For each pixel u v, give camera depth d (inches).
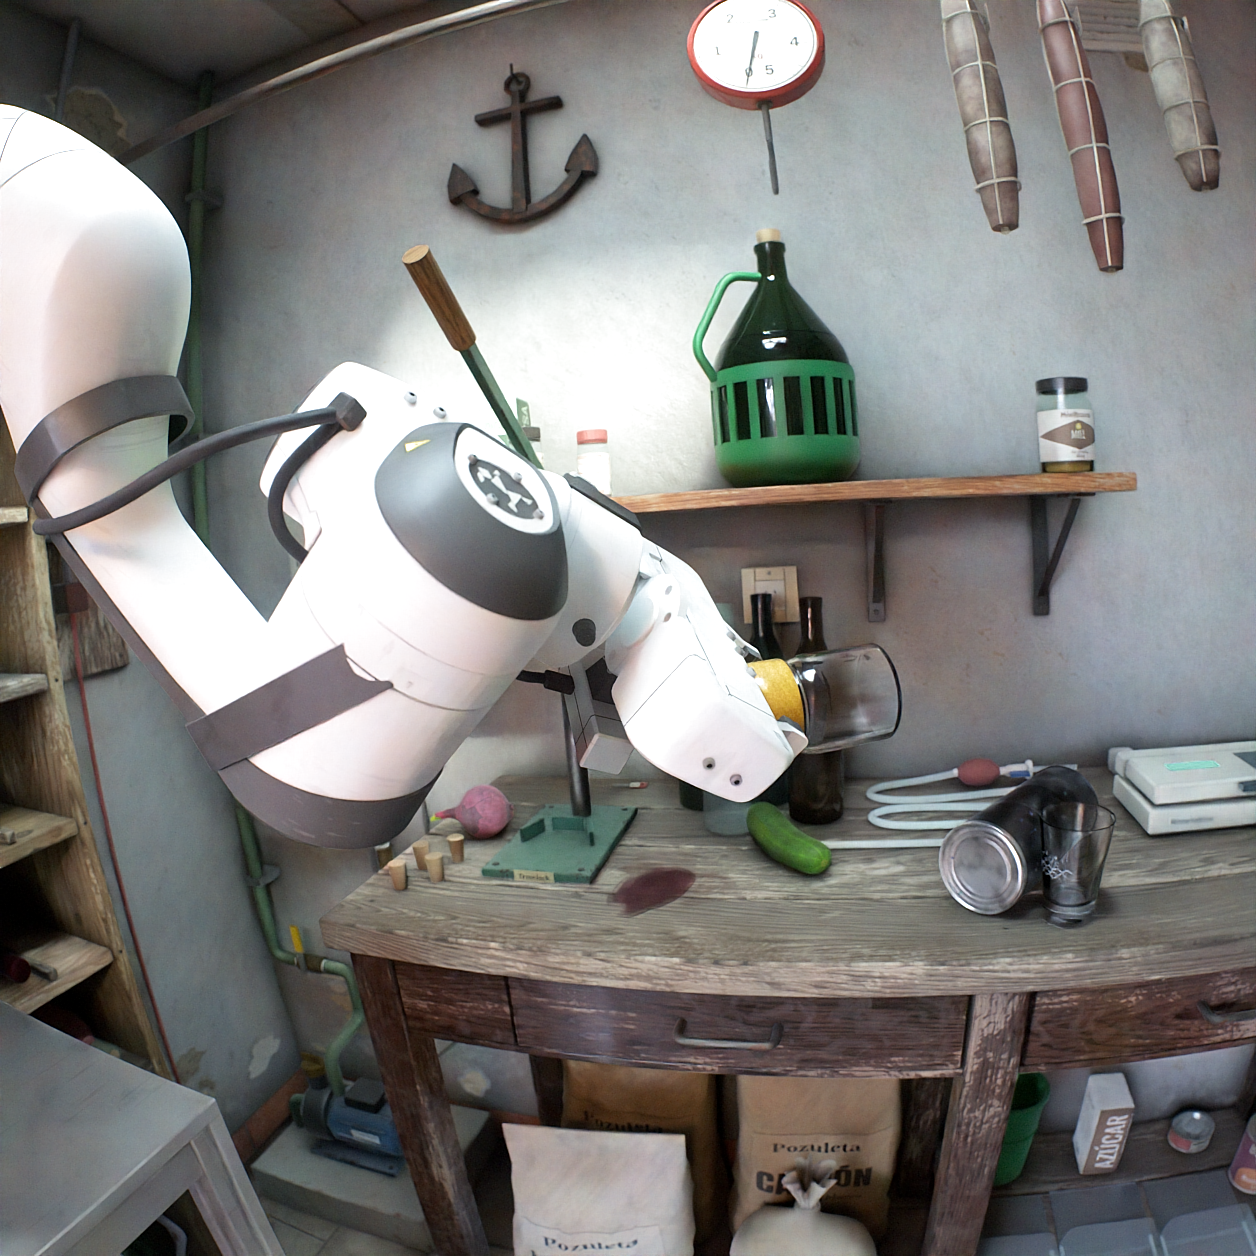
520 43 45.13
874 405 43.57
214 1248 35.86
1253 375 37.29
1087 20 35.87
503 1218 48.29
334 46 48.31
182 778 53.49
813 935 28.82
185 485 55.00
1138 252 38.14
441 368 49.60
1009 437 41.89
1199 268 37.22
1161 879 28.22
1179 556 40.14
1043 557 42.04
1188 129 21.28
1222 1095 42.66
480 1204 49.74
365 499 10.36
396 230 49.08
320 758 11.06
